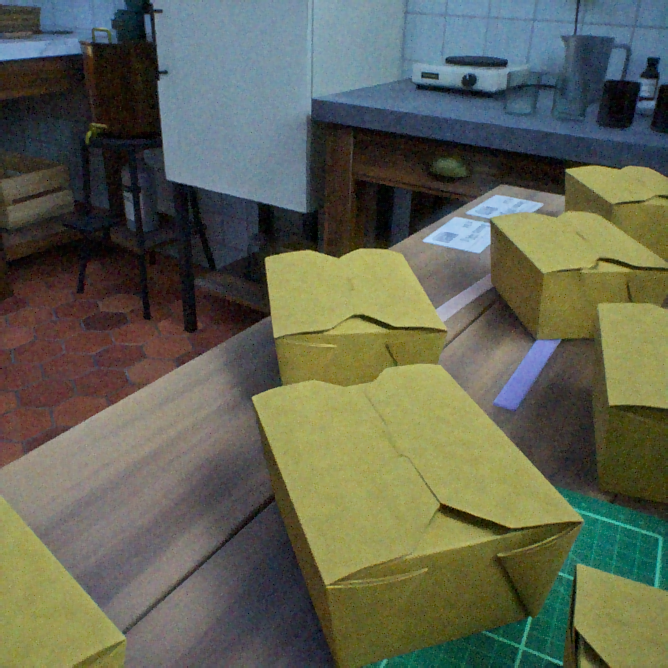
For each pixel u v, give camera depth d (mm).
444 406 338
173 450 411
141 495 376
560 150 1315
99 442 417
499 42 1897
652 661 212
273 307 446
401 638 281
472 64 1696
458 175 1462
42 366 2182
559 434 436
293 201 1881
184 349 2300
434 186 1528
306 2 1630
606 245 553
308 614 309
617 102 1639
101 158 3059
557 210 859
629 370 380
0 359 2212
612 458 371
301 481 290
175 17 1873
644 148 1230
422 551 257
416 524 261
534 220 604
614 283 525
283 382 430
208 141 1976
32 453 406
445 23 1963
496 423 445
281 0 1666
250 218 2682
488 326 568
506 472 292
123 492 377
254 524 358
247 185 1955
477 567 271
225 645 294
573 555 341
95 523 356
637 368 381
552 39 1817
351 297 451
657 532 357
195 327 2408
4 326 2414
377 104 1529
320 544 258
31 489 378
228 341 534
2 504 277
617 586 240
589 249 543
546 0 1790
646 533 356
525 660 288
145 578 325
